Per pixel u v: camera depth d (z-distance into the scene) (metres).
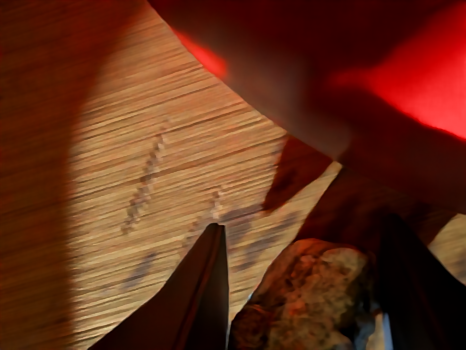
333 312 0.115
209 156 0.142
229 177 0.142
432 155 0.056
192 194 0.144
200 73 0.140
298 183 0.141
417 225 0.141
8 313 0.151
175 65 0.140
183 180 0.143
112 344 0.100
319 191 0.141
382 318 0.134
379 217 0.141
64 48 0.141
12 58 0.143
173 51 0.140
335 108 0.057
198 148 0.142
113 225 0.146
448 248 0.141
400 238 0.121
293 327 0.114
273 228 0.143
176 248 0.145
